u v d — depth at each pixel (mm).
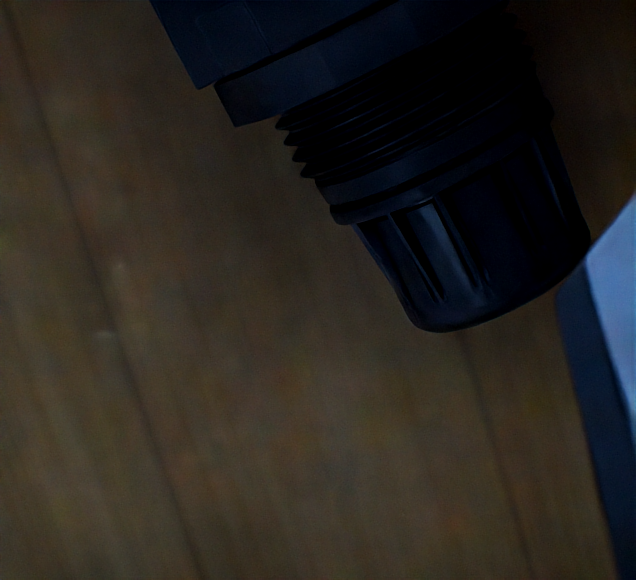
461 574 219
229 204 212
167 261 213
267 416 216
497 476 217
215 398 216
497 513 218
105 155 211
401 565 219
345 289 213
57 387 216
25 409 216
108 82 209
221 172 211
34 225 212
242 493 218
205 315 214
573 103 209
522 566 219
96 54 209
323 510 218
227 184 211
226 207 212
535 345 214
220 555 219
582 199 211
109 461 217
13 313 214
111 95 209
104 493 218
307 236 212
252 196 211
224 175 211
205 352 215
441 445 216
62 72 209
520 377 215
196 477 218
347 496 218
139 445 217
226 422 216
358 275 213
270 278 213
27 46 209
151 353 215
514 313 213
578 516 218
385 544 219
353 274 213
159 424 216
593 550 219
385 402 215
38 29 208
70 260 213
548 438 216
